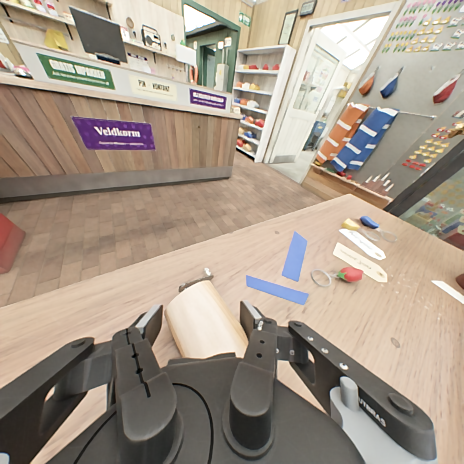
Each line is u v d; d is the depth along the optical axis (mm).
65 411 57
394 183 1851
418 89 1526
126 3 2037
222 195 2083
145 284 163
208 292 124
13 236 1025
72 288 148
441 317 199
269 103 2980
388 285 224
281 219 307
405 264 269
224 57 3685
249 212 1885
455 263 299
